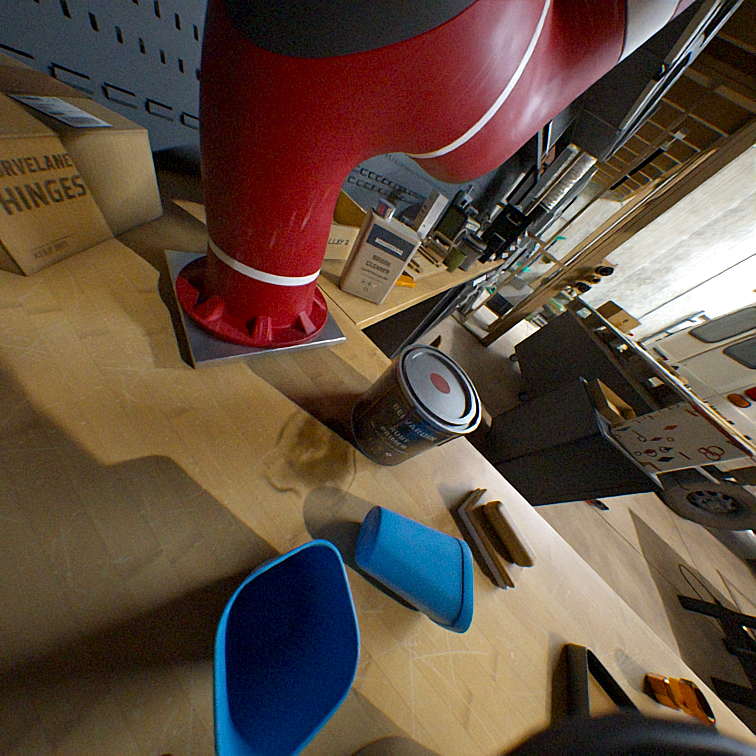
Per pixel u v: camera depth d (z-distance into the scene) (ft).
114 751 0.361
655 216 6.071
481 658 0.679
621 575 5.367
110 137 0.811
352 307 1.530
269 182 0.546
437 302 3.892
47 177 0.678
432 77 0.408
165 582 0.490
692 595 6.209
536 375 8.030
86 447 0.555
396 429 0.726
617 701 0.774
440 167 0.730
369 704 0.522
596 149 5.810
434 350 0.888
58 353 0.639
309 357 1.082
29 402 0.554
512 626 0.776
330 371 1.091
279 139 0.468
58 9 0.893
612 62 0.636
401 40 0.356
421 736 0.529
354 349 1.274
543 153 5.243
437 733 0.543
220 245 0.732
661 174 9.466
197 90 1.320
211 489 0.622
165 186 1.359
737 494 7.653
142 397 0.673
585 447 3.381
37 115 0.666
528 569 0.943
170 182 1.409
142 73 1.145
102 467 0.548
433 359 0.847
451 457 1.124
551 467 3.818
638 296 15.489
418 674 0.592
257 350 0.912
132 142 0.895
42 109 0.686
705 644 5.279
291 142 0.473
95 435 0.576
